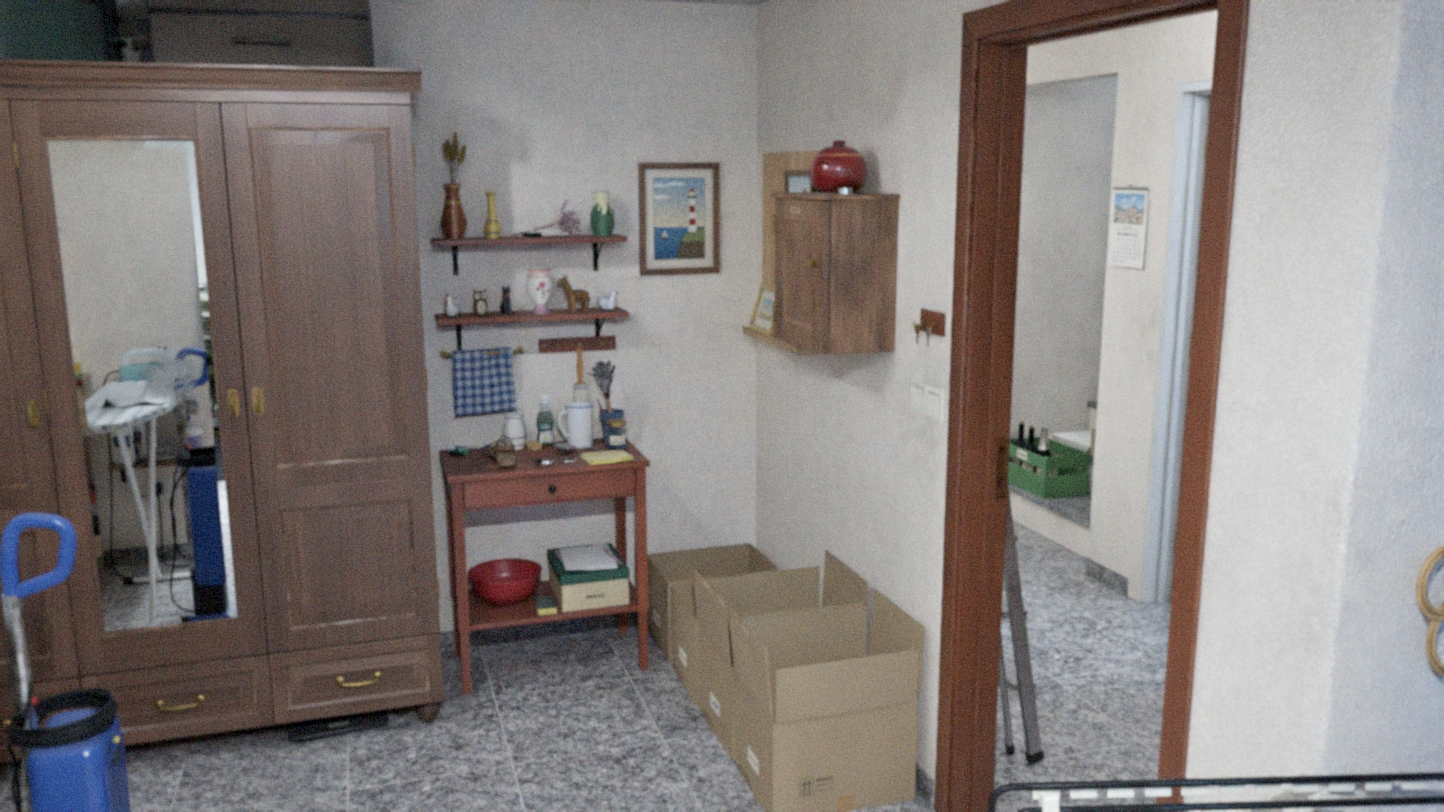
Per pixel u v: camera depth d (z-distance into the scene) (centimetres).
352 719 356.7
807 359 379.5
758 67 406.9
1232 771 199.5
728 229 416.5
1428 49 160.8
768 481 424.9
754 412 433.1
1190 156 421.2
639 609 391.9
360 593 340.8
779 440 410.6
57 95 293.0
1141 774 326.8
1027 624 435.4
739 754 327.7
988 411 280.8
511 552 414.2
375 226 322.7
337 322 324.4
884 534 330.4
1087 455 542.2
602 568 390.1
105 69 293.0
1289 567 184.0
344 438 331.0
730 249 418.2
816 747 301.7
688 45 399.5
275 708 339.3
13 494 307.1
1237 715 197.4
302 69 306.1
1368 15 163.2
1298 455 180.7
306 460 329.5
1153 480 444.6
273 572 331.8
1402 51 159.5
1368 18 163.3
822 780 304.1
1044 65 496.5
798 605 369.5
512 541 413.6
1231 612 197.2
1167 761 214.0
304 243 317.8
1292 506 182.6
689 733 351.8
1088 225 569.1
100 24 302.6
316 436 328.5
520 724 358.0
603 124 395.6
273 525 329.3
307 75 307.8
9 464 305.7
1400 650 181.3
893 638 322.5
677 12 396.2
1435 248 168.0
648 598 426.1
